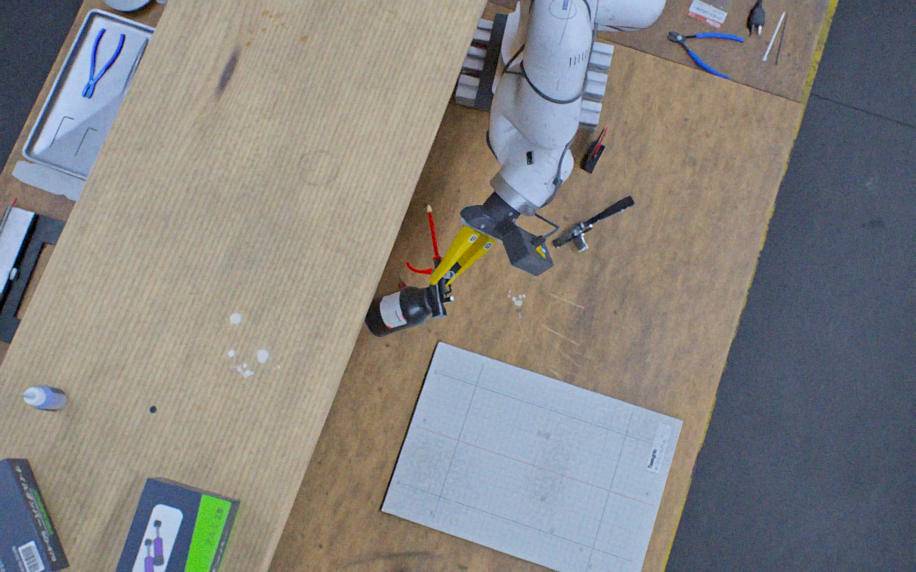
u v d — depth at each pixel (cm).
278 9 95.4
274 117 93.0
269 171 91.9
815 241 238.8
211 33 94.9
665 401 151.6
